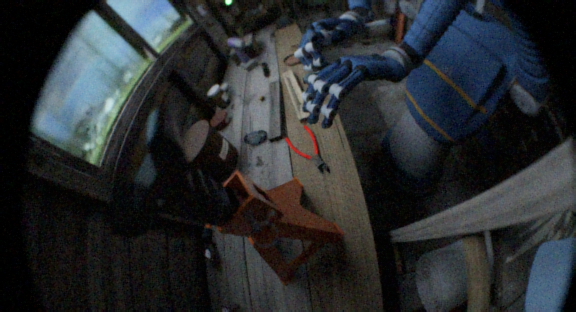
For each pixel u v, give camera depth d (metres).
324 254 0.407
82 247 0.136
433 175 0.879
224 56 0.819
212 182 0.165
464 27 0.156
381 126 1.329
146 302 0.272
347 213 0.415
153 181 0.085
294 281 0.411
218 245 0.504
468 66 0.237
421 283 0.358
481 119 0.323
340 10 1.262
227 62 0.873
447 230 0.160
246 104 0.637
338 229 0.409
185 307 0.398
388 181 1.136
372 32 1.547
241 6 1.072
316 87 0.284
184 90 0.528
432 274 0.297
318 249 0.394
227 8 0.765
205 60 0.682
